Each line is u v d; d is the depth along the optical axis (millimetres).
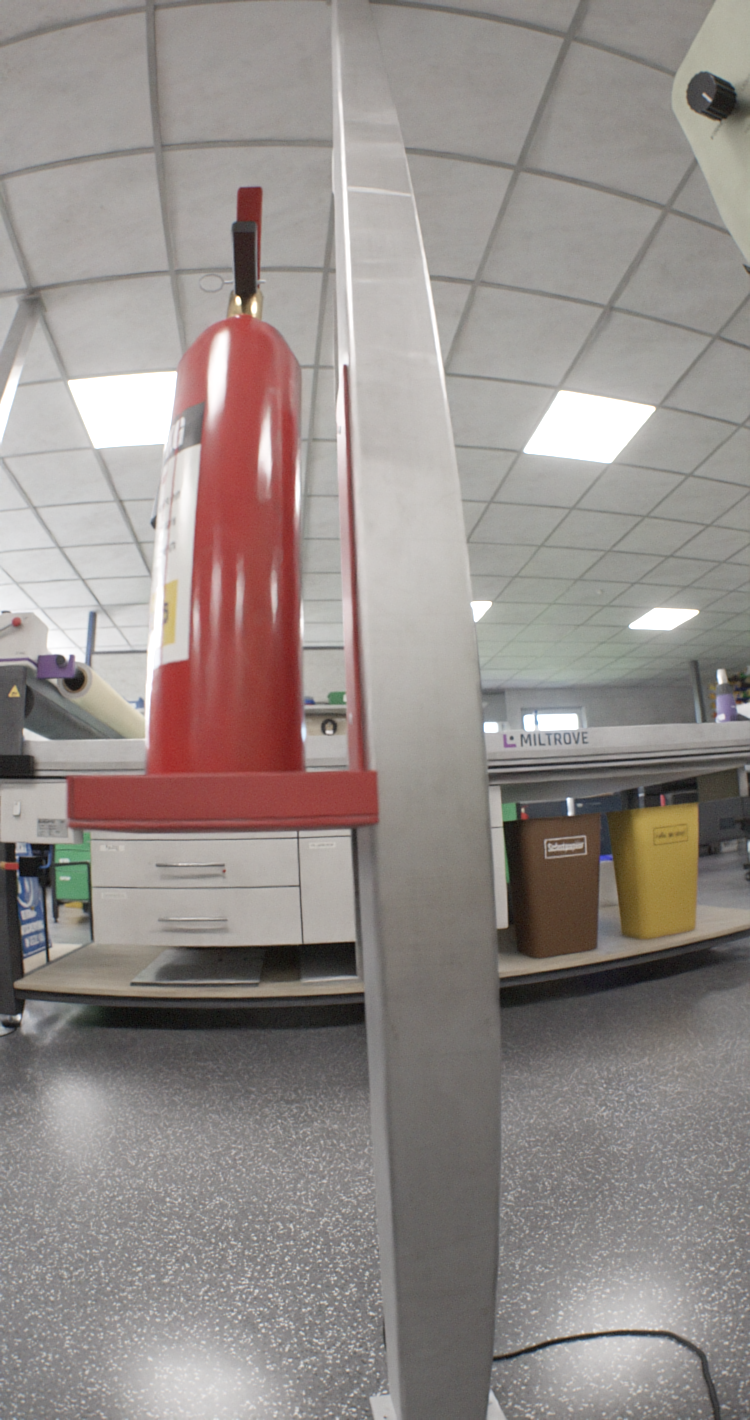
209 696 375
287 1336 450
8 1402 202
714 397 2755
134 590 5040
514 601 5795
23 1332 353
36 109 1081
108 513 3766
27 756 1622
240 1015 1953
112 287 1986
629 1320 412
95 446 3032
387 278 488
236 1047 1609
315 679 5549
